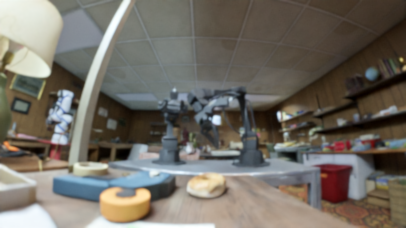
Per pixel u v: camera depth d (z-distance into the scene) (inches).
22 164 9.81
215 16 49.34
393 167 34.20
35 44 9.94
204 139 180.42
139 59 77.04
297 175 15.99
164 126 179.48
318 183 14.87
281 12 44.03
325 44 56.29
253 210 6.42
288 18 46.18
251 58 76.31
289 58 72.73
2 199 2.38
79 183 6.04
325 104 85.50
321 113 82.17
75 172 10.16
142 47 66.72
